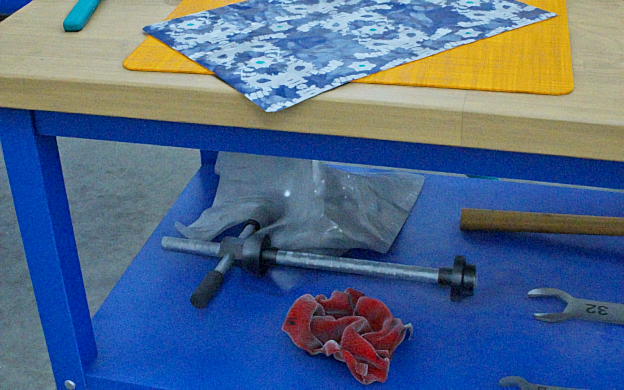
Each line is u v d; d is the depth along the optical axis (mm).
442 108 626
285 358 909
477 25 748
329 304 942
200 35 744
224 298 995
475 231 1095
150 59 706
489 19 759
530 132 619
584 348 907
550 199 1153
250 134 712
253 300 991
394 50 705
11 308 1842
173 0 832
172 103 675
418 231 1099
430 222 1115
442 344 920
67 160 2381
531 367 886
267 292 1003
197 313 974
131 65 697
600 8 789
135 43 743
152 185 2257
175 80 676
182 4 815
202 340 935
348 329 884
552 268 1026
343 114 646
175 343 932
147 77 682
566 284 1000
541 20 759
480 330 937
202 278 1028
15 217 2145
